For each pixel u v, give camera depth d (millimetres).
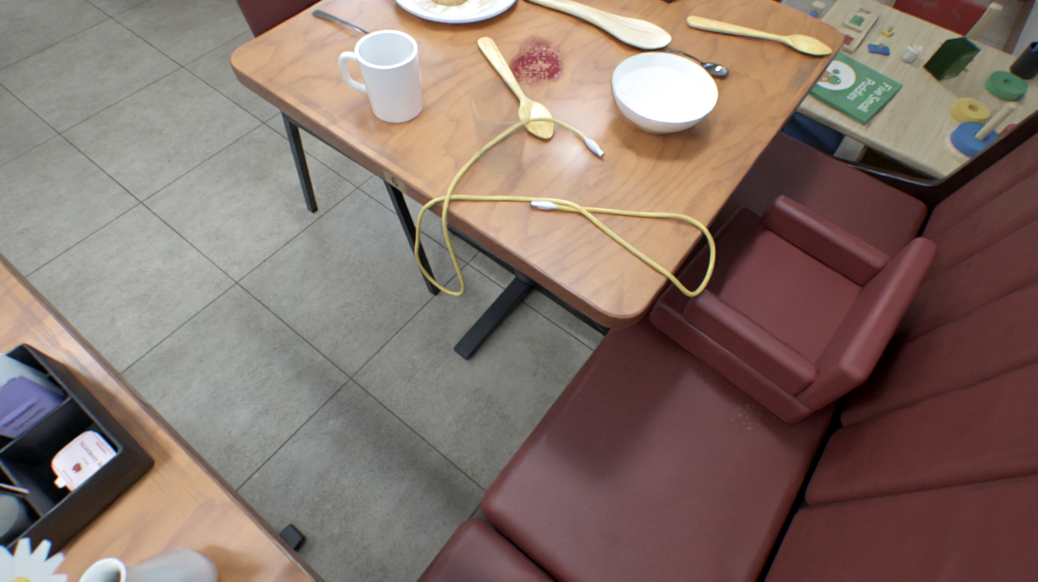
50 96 1816
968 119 1191
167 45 1983
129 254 1506
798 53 897
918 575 514
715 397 887
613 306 625
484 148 740
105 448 498
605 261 658
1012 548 447
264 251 1532
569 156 748
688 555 762
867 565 585
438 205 697
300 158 1372
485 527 776
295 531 1133
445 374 1365
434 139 753
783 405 820
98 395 543
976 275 791
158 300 1435
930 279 938
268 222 1586
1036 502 456
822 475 795
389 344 1401
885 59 1317
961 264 853
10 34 1974
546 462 820
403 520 1183
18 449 474
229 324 1409
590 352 1416
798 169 1171
